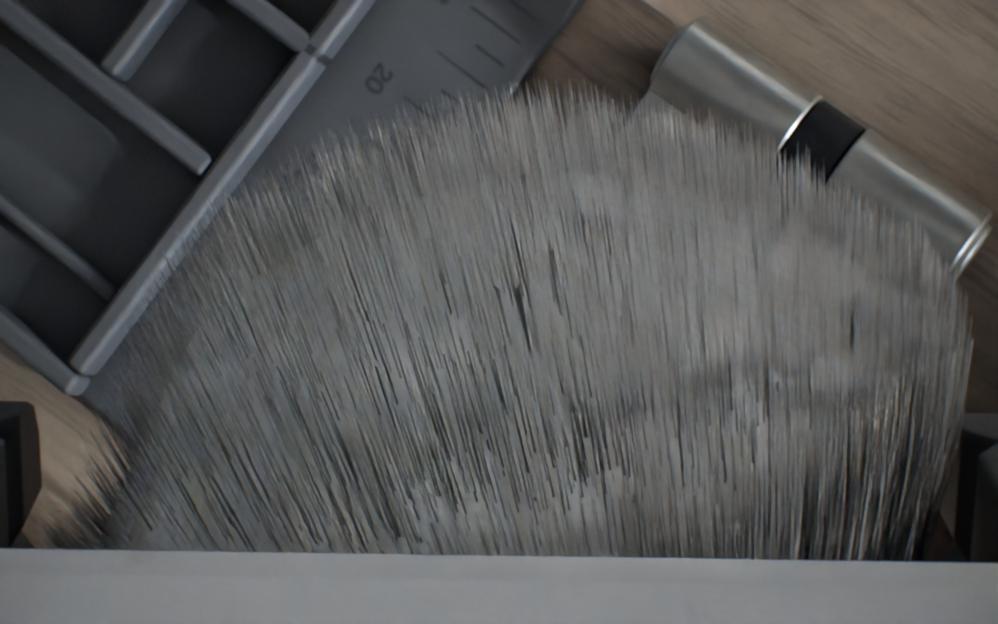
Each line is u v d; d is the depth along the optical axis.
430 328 0.122
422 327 0.122
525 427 0.120
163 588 0.089
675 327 0.123
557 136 0.132
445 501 0.120
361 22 0.450
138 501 0.134
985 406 0.426
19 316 0.457
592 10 0.445
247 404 0.125
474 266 0.128
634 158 0.134
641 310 0.125
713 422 0.121
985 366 0.427
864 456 0.125
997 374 0.426
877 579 0.091
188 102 0.455
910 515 0.127
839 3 0.437
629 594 0.089
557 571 0.092
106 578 0.090
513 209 0.131
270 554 0.094
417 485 0.120
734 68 0.422
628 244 0.125
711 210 0.136
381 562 0.093
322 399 0.125
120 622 0.086
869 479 0.121
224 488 0.126
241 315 0.135
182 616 0.086
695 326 0.124
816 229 0.132
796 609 0.088
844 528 0.122
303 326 0.128
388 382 0.122
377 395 0.124
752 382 0.123
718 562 0.094
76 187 0.457
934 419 0.130
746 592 0.089
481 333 0.122
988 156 0.430
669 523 0.118
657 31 0.442
